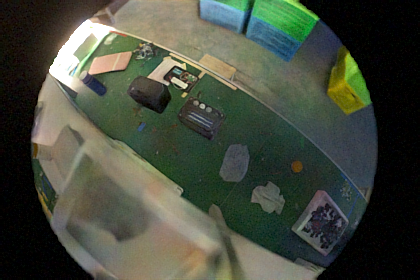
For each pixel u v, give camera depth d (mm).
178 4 1915
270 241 697
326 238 650
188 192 743
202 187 746
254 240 700
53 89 461
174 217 250
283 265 357
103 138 422
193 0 1935
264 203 708
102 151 274
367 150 1517
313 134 1553
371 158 1497
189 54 1709
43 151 352
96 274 232
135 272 289
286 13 1092
